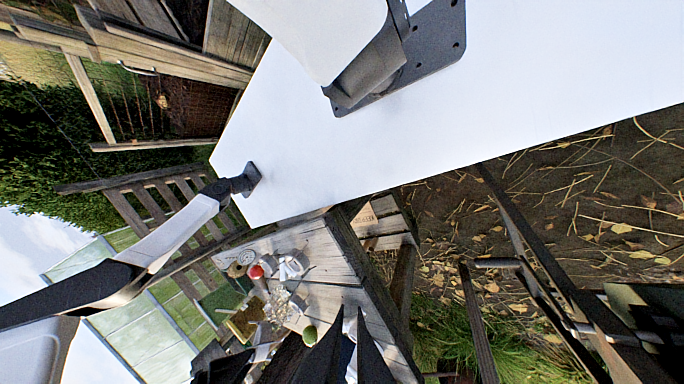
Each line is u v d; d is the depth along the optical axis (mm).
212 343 1017
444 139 219
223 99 1234
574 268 738
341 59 105
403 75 206
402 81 209
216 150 585
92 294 232
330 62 104
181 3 741
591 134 565
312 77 113
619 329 231
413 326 1487
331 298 431
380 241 953
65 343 220
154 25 748
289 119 346
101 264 252
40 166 1434
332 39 90
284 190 467
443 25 171
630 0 123
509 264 421
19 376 185
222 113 1352
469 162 215
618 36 131
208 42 808
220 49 864
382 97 234
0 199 1477
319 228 327
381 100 239
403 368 387
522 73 163
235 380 299
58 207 1812
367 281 355
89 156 1630
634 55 130
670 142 497
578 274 740
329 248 338
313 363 93
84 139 1521
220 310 906
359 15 82
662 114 485
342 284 377
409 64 198
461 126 204
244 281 792
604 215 624
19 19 517
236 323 785
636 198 571
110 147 1082
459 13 162
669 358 224
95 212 2422
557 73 152
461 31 166
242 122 436
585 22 135
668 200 540
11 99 1262
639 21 124
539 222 735
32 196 1624
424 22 177
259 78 342
